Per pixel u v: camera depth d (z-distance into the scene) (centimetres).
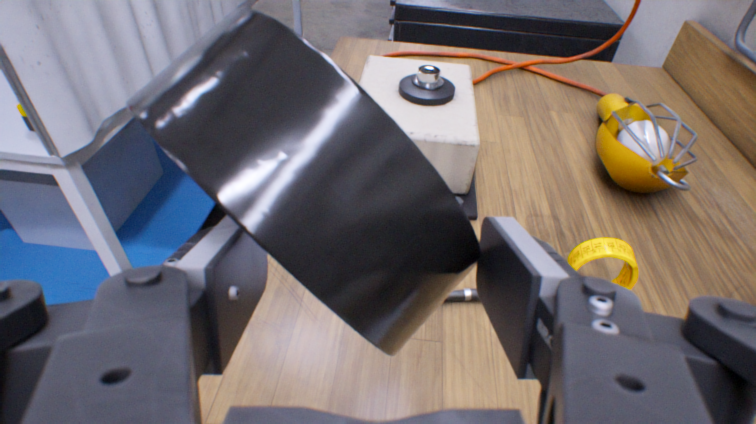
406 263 9.2
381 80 54.1
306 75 8.5
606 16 96.2
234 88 8.6
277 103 8.4
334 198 8.3
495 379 34.4
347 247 8.5
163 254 131.1
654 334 6.8
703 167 59.1
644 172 47.7
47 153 76.4
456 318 38.4
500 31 95.9
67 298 117.6
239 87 8.6
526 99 71.0
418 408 32.3
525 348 8.1
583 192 53.3
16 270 123.4
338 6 385.2
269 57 8.7
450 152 46.0
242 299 9.2
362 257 8.6
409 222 8.9
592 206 51.3
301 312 37.9
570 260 39.7
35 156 76.1
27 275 122.4
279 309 38.0
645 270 44.2
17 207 121.1
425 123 47.0
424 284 9.9
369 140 8.4
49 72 69.5
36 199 118.2
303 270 8.2
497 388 33.8
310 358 34.7
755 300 42.1
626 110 57.0
